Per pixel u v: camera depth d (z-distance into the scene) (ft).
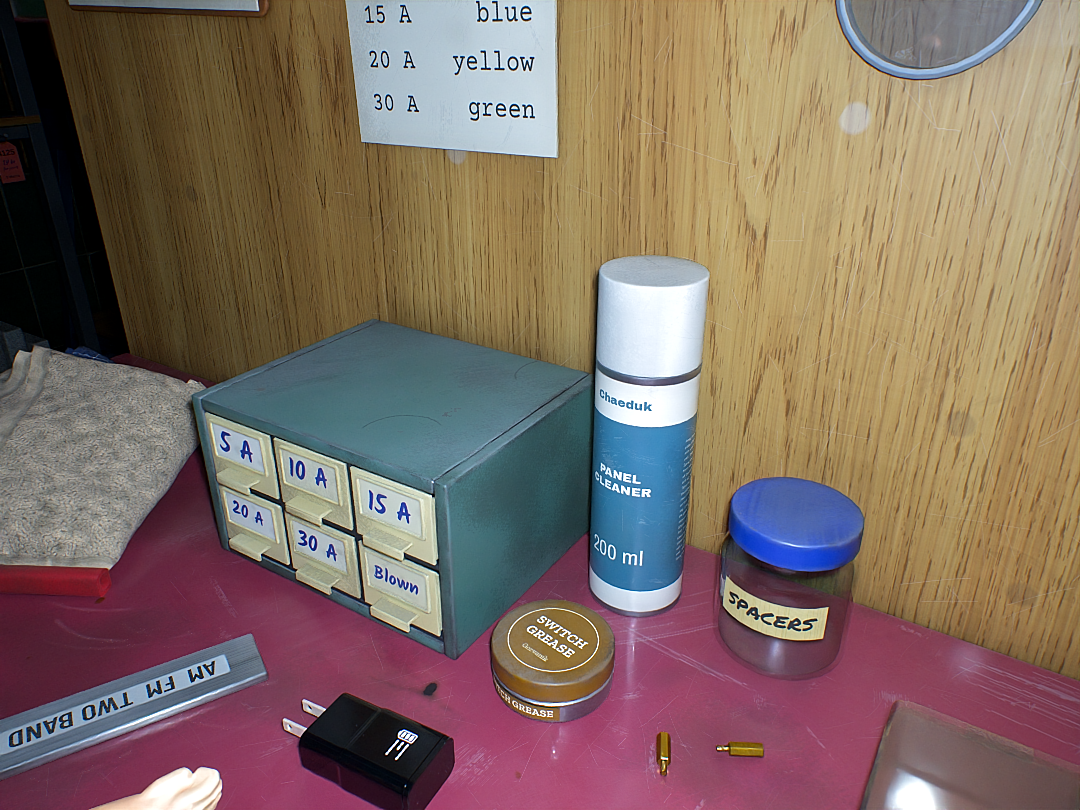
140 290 2.503
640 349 1.304
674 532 1.471
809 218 1.361
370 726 1.213
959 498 1.398
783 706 1.341
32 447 1.740
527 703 1.301
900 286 1.324
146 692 1.349
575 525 1.708
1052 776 1.229
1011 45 1.137
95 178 2.413
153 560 1.689
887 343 1.368
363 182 1.861
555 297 1.692
